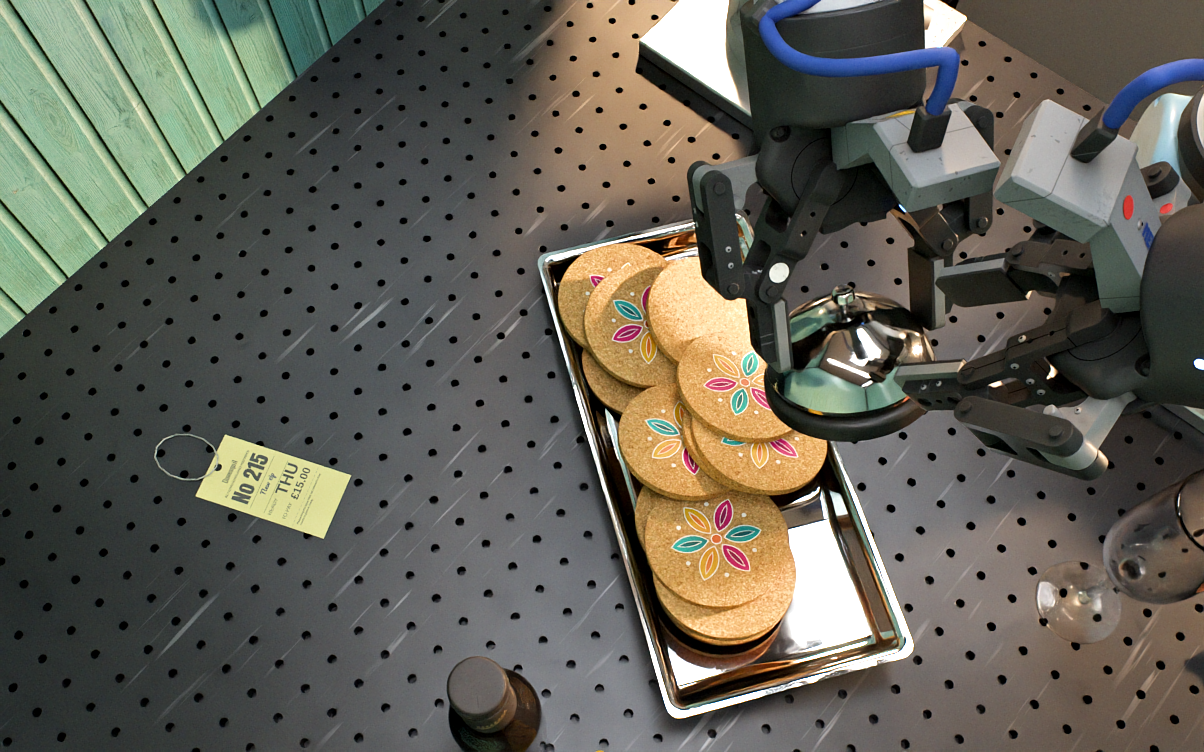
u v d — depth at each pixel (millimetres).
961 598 831
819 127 498
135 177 924
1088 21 1627
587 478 868
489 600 835
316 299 925
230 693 813
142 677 818
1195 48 1539
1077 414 446
